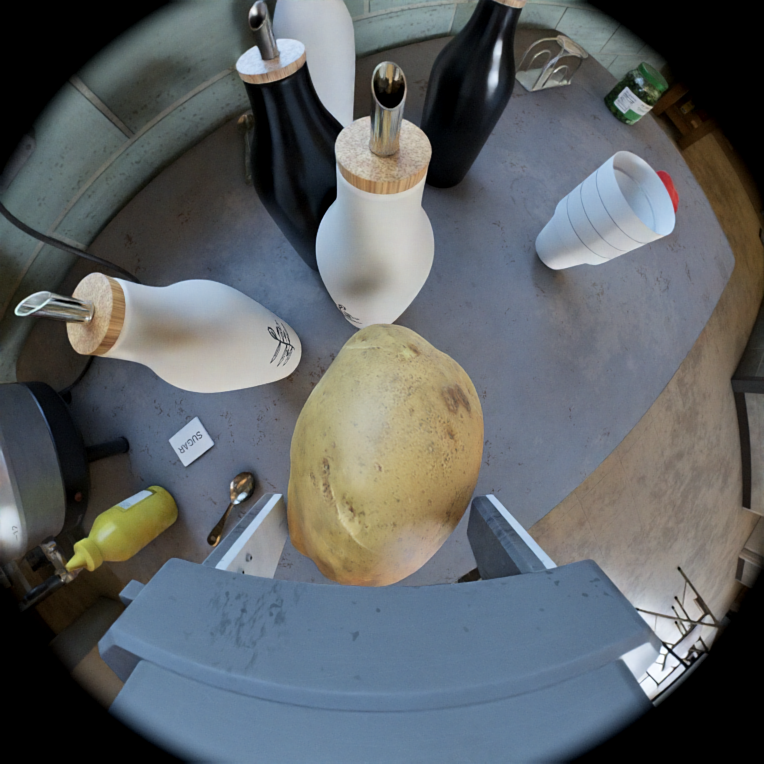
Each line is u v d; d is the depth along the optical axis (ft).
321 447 0.302
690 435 3.741
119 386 1.069
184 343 0.412
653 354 1.140
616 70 1.882
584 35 1.191
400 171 0.264
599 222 0.621
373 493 0.264
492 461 1.125
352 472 0.273
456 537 1.132
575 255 0.805
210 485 1.096
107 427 1.072
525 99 1.080
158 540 1.095
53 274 0.992
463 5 0.845
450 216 1.092
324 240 0.469
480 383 1.114
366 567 0.263
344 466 0.279
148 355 0.359
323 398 0.338
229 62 0.755
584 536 3.703
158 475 1.087
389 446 0.280
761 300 3.790
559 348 1.121
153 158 0.981
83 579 3.479
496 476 1.128
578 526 3.691
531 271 1.108
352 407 0.305
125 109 0.634
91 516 1.079
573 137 1.094
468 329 1.107
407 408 0.302
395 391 0.310
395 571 0.276
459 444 0.313
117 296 0.267
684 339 1.147
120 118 0.653
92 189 0.839
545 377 1.122
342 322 1.093
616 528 3.727
